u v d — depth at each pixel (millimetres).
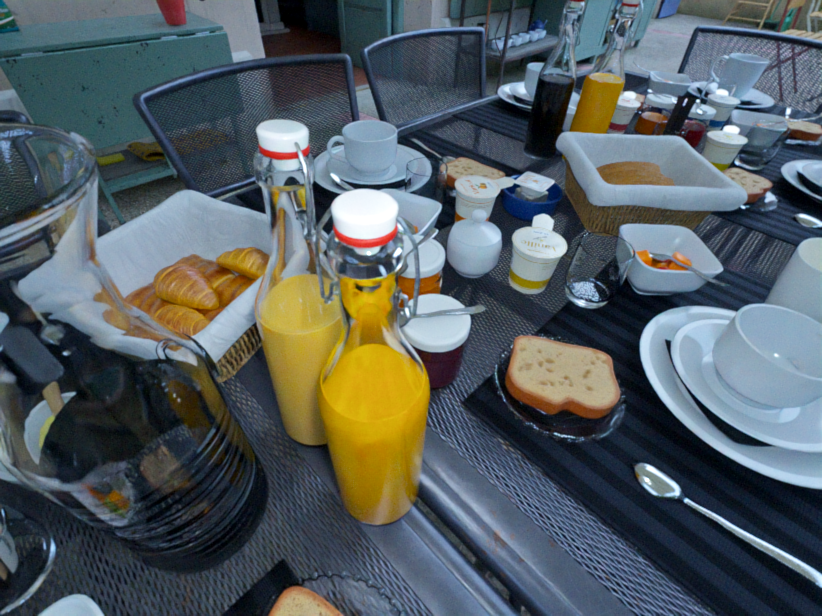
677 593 296
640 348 432
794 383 342
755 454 357
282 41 4511
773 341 414
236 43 2252
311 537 314
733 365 376
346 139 656
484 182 599
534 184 629
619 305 513
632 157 702
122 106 1611
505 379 403
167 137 799
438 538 317
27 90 1394
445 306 395
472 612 283
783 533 326
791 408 392
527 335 473
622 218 594
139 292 445
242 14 2202
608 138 684
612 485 349
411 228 566
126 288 450
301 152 205
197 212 496
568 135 676
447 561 305
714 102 930
